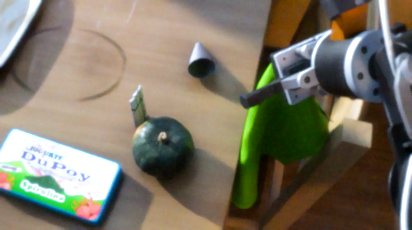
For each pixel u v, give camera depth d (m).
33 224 0.658
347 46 0.429
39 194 0.656
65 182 0.664
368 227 1.401
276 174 1.020
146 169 0.660
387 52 0.363
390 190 0.404
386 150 1.501
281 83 0.474
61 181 0.664
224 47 0.776
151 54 0.770
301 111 0.631
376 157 1.491
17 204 0.670
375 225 1.404
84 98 0.737
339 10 0.420
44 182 0.663
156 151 0.651
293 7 1.383
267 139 0.768
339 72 0.435
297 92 0.494
